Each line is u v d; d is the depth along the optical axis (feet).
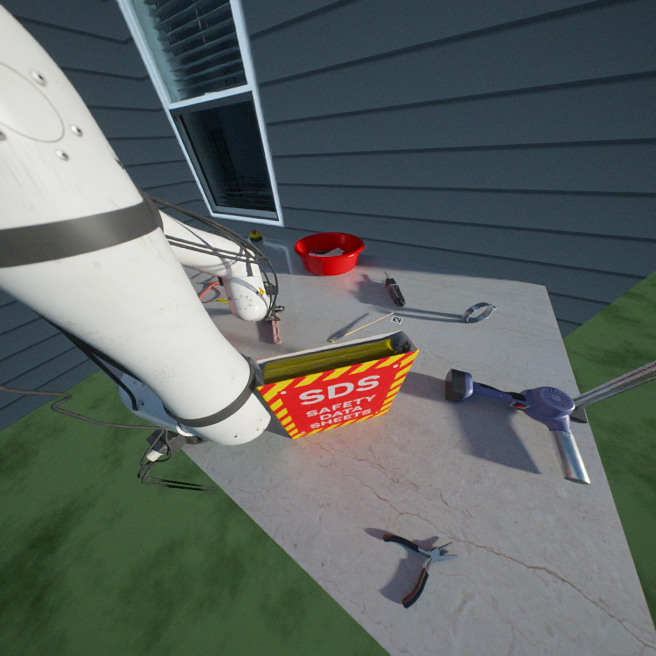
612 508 1.250
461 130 2.616
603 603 1.005
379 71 2.631
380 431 1.649
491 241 3.227
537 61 2.061
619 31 1.785
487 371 2.006
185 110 4.327
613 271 2.776
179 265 0.600
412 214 3.528
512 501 1.298
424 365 2.098
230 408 0.877
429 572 1.105
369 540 1.205
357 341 1.128
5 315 3.982
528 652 0.922
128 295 0.469
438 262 3.844
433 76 2.444
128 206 0.432
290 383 0.960
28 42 0.295
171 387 0.703
